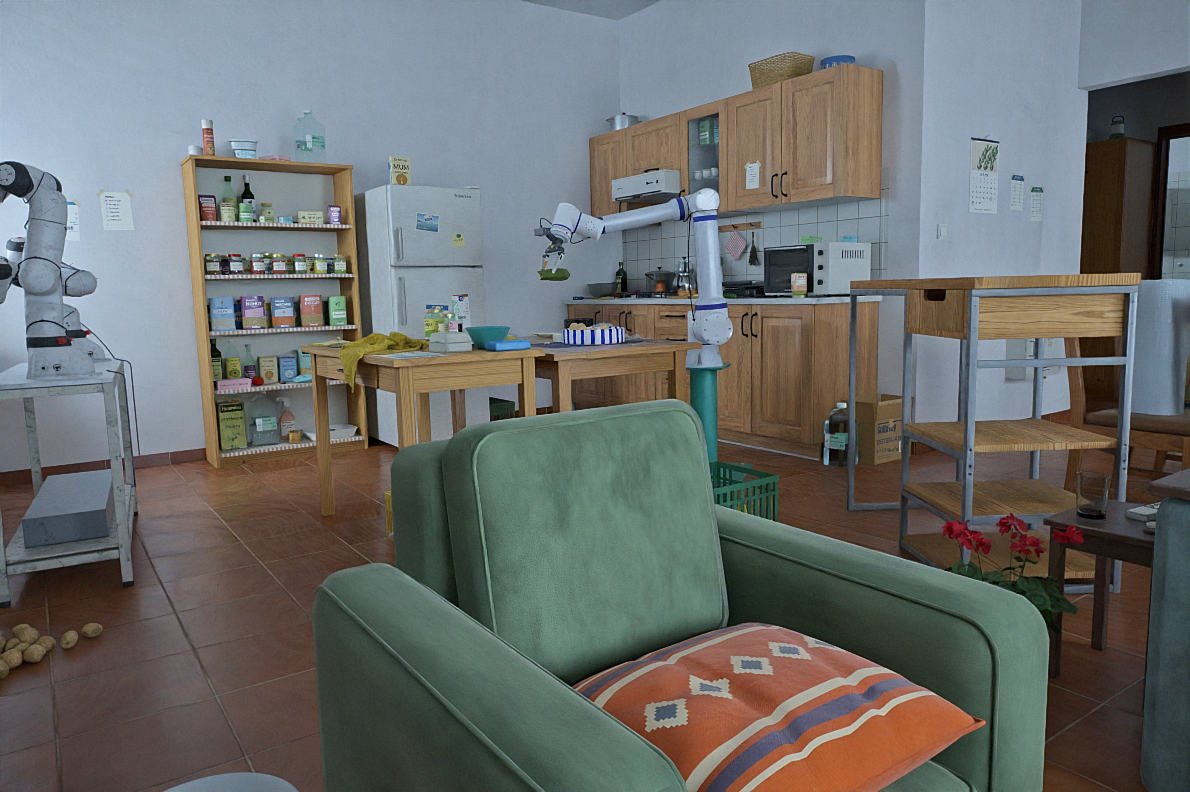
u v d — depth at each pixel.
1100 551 1.878
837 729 0.815
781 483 4.014
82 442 4.589
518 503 1.024
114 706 1.967
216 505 3.859
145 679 2.103
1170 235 9.013
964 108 4.585
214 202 4.755
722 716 0.824
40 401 4.459
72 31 4.396
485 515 1.020
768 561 1.186
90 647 2.306
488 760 0.694
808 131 4.592
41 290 2.650
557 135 6.190
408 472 1.105
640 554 1.116
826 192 4.528
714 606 1.181
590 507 1.082
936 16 4.362
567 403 3.155
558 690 0.767
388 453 5.021
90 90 4.466
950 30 4.445
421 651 0.863
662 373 5.459
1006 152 4.873
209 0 4.760
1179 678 1.387
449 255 4.990
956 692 0.946
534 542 1.026
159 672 2.141
